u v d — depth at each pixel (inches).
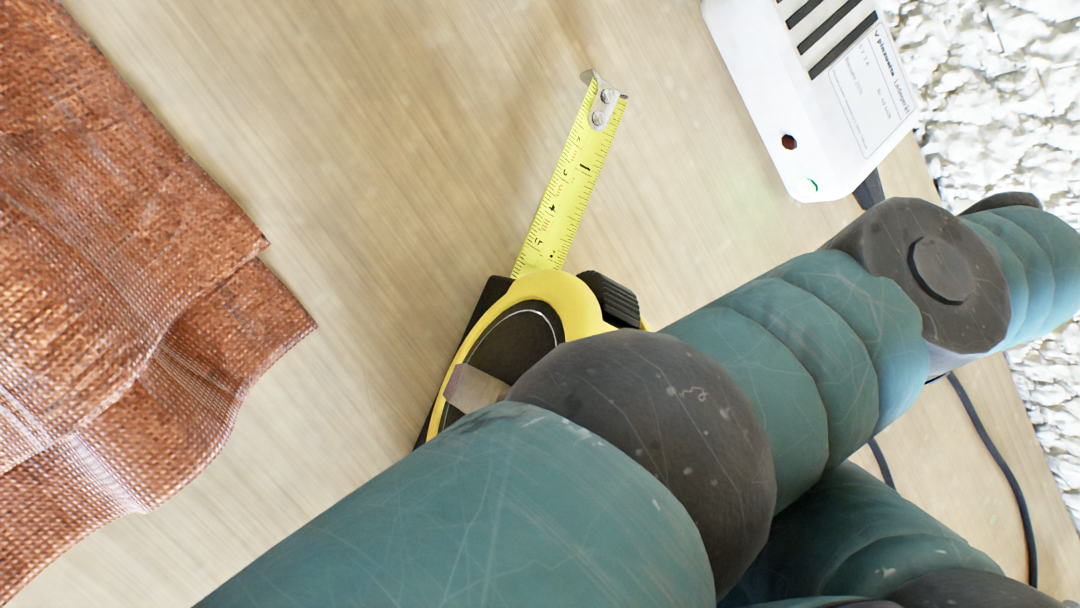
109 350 5.19
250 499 6.52
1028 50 9.25
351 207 6.82
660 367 2.01
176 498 6.22
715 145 9.02
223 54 6.20
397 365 7.13
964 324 2.59
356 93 6.78
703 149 8.92
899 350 2.43
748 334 2.27
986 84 9.90
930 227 2.76
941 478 11.85
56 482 5.71
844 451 2.36
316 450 6.79
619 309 5.95
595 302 5.78
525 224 7.75
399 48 6.96
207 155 6.18
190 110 6.10
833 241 2.84
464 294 7.44
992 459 12.57
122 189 5.73
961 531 12.23
